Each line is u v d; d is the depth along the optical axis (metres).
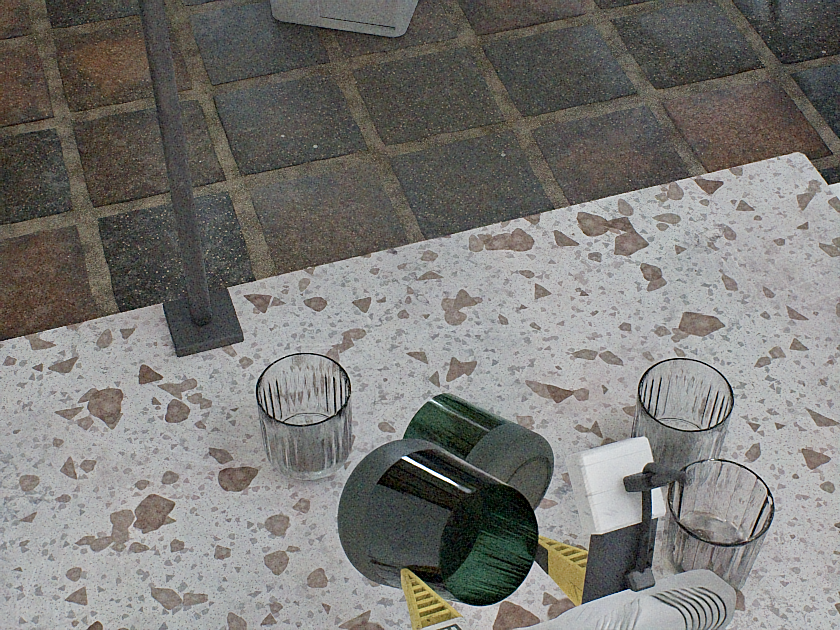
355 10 2.764
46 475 1.189
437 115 2.636
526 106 2.653
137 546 1.143
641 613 0.638
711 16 2.837
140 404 1.239
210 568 1.129
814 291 1.328
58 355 1.276
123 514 1.163
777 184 1.425
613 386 1.252
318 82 2.699
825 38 2.790
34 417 1.229
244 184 2.515
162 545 1.143
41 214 2.461
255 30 2.806
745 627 1.095
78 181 2.520
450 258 1.356
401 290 1.328
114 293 2.339
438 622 0.755
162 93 1.092
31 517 1.161
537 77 2.710
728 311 1.311
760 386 1.252
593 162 2.550
